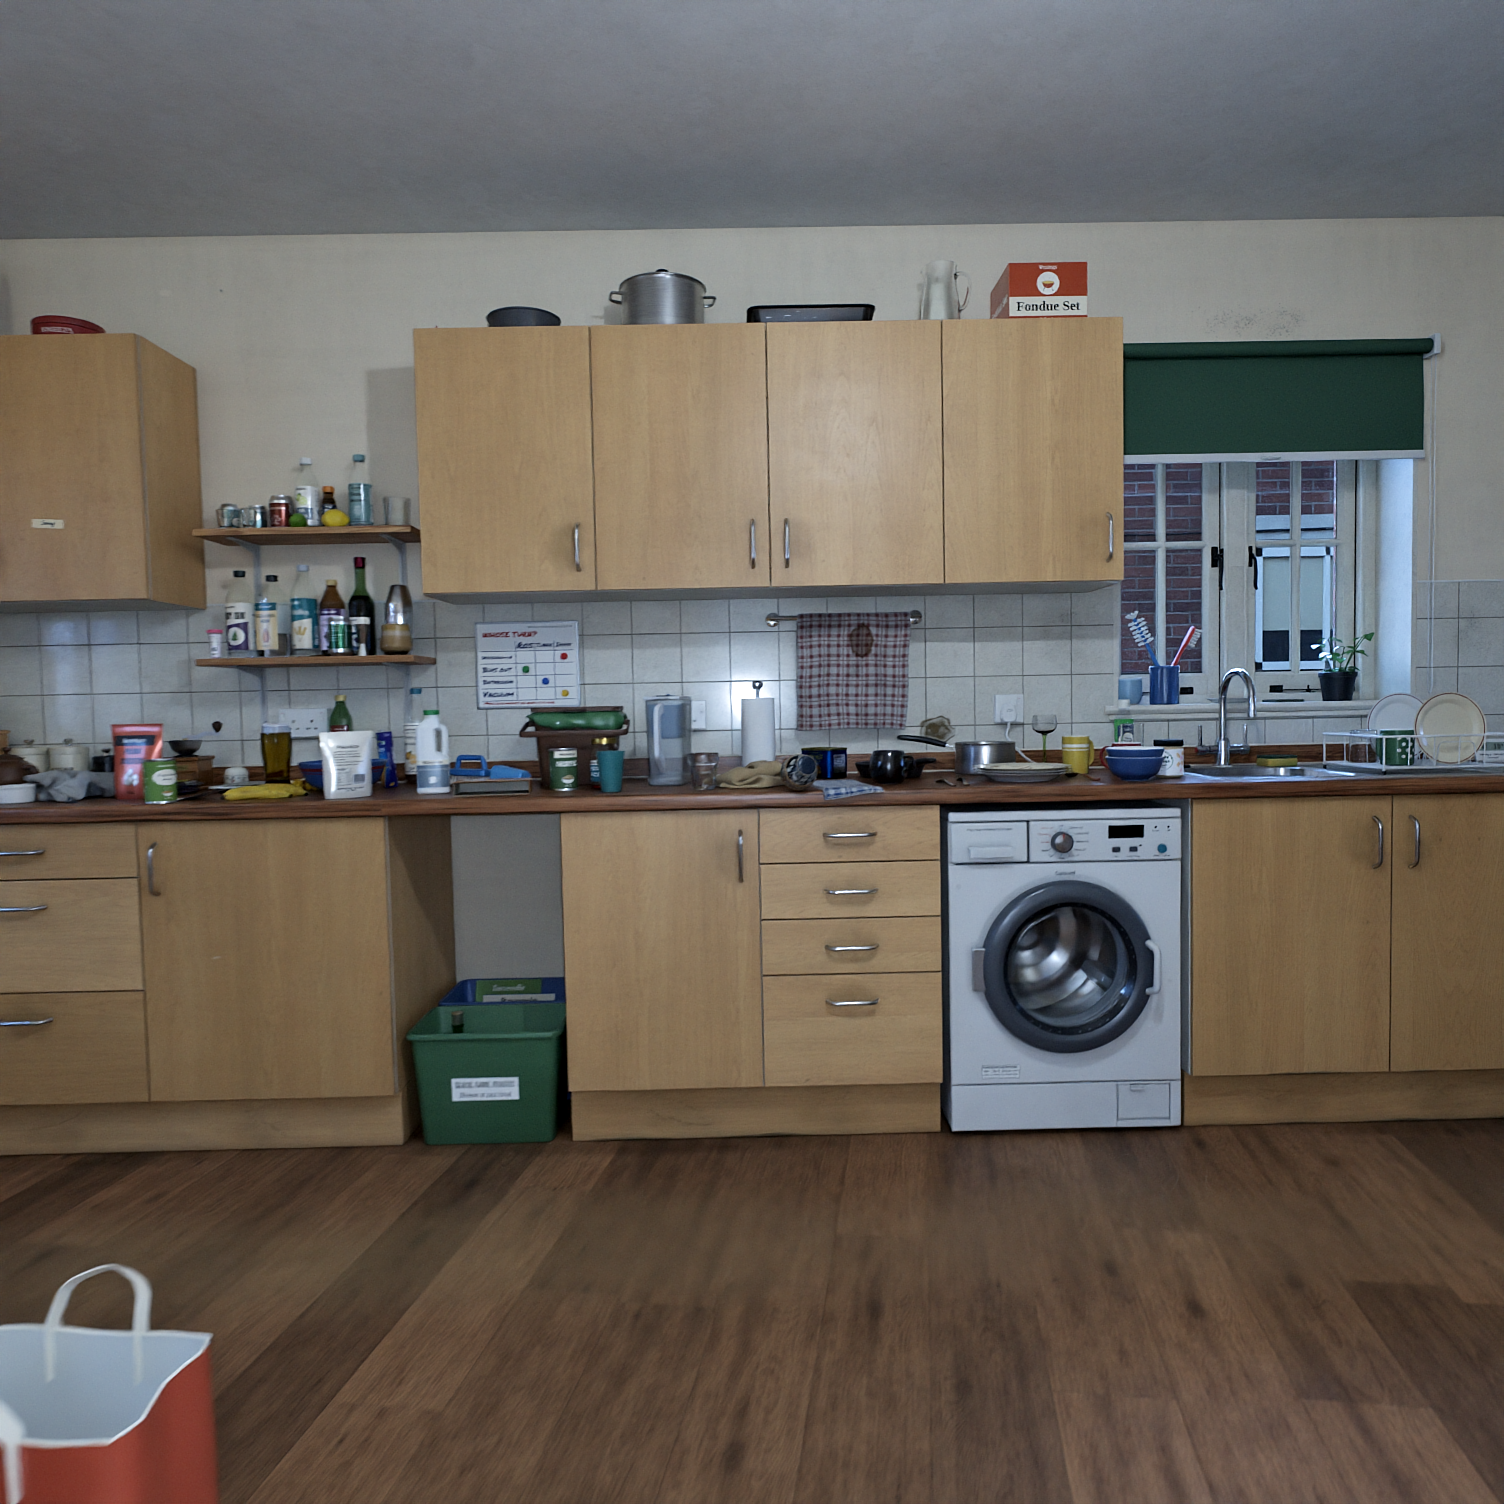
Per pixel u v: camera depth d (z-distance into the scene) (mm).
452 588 2895
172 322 3163
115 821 2621
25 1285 2103
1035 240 3181
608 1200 2414
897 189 2948
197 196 2907
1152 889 2691
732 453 2886
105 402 2860
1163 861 2688
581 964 2669
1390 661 3360
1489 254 3199
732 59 2337
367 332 3171
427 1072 2714
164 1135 2728
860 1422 1655
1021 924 2655
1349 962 2692
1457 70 2435
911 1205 2361
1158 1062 2714
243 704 3220
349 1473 1567
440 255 3162
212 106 2478
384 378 3178
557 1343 1876
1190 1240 2185
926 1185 2456
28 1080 2667
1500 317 3208
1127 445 3195
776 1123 2746
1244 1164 2532
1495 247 3198
